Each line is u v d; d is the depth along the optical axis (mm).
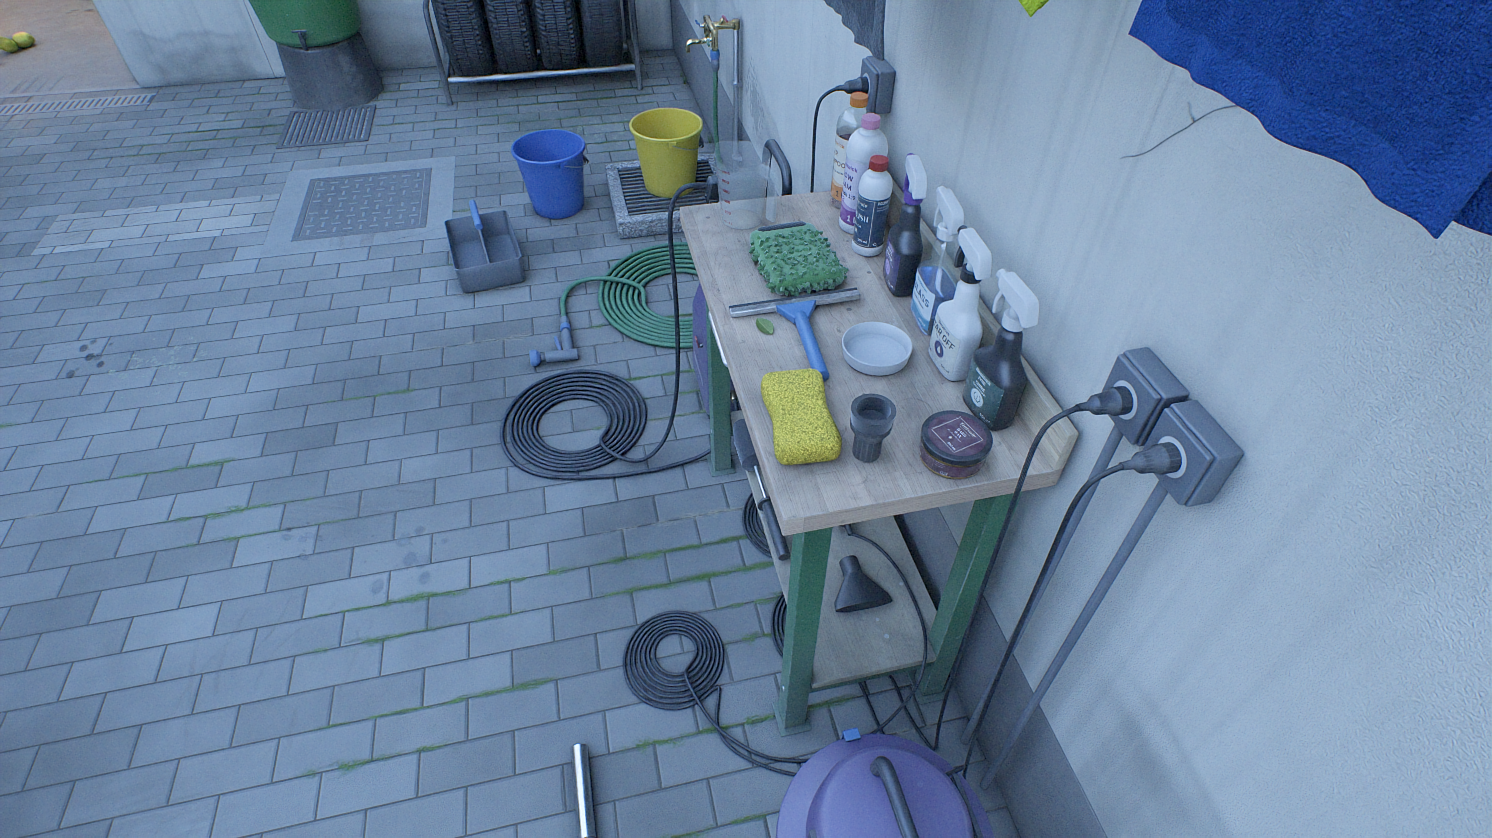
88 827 1592
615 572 2039
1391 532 720
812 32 2093
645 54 4506
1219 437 886
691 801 1645
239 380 2531
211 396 2477
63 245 3054
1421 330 665
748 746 1727
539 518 2159
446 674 1835
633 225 3115
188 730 1734
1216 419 907
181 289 2868
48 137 3683
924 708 1795
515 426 2388
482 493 2218
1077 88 1057
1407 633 720
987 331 1350
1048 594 1343
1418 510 692
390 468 2278
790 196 1790
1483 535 642
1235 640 932
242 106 3948
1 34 4570
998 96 1252
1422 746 723
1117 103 986
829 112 2060
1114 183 1015
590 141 3738
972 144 1356
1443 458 664
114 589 1981
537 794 1650
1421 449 681
